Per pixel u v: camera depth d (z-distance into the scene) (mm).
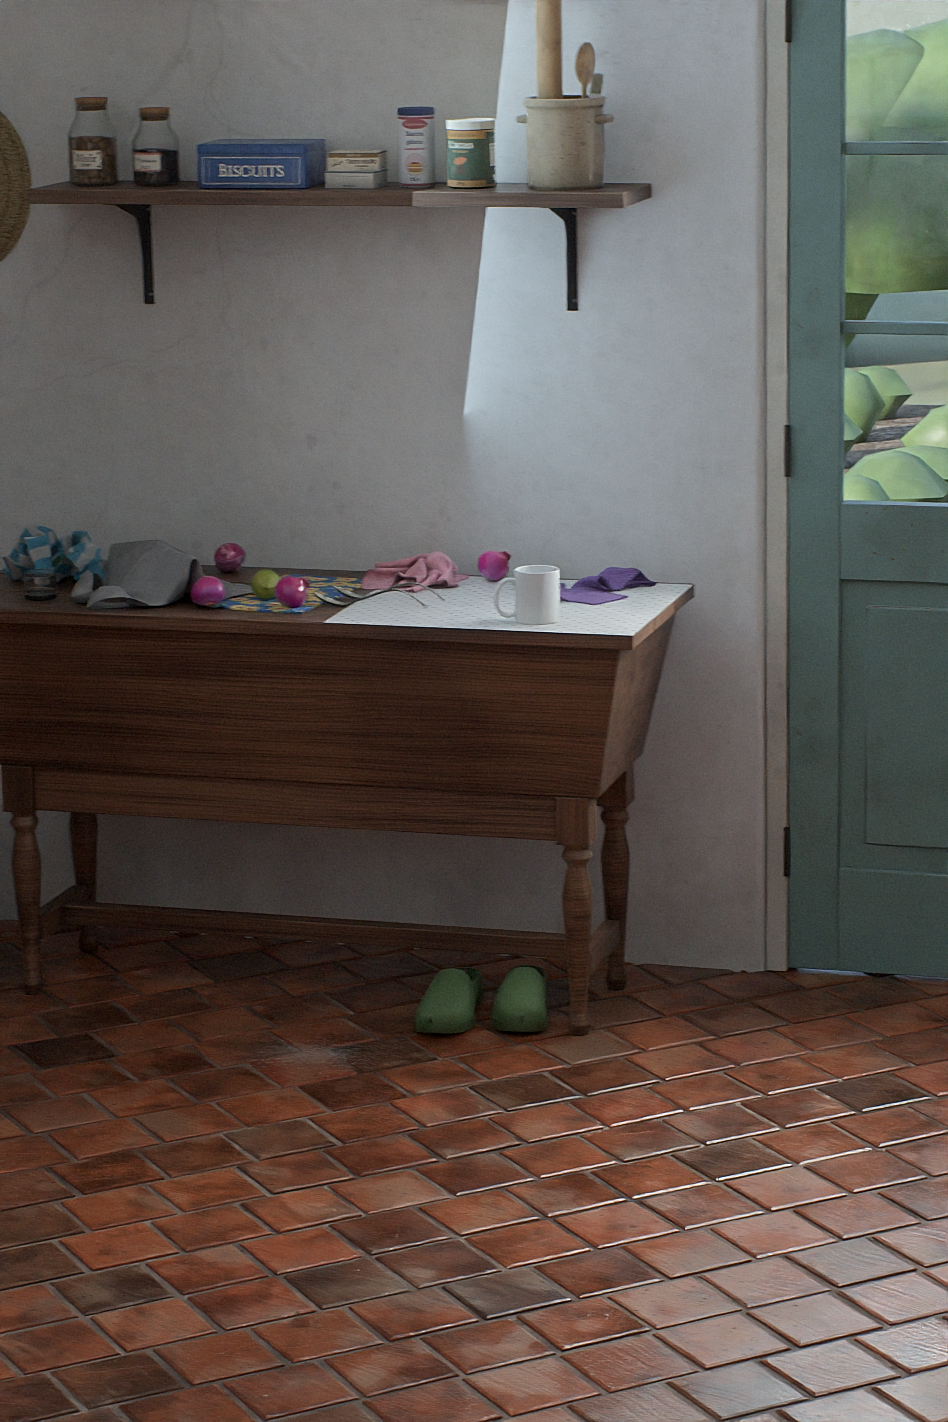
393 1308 5408
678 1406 5040
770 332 6754
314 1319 5375
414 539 7050
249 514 7138
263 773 6713
